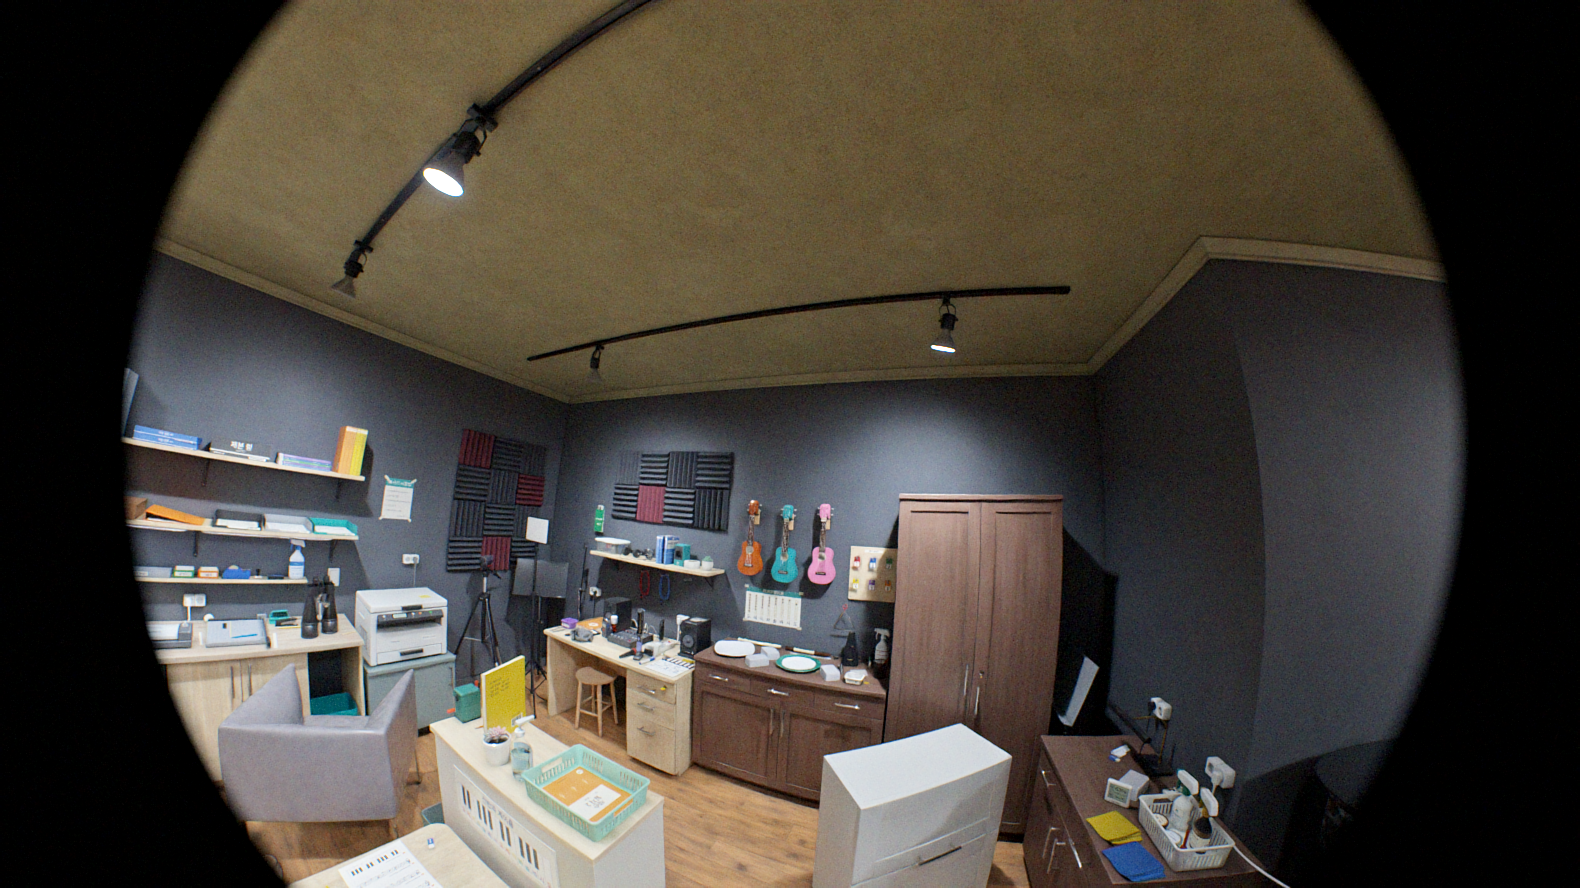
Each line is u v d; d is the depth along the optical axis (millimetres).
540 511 3329
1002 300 1612
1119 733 1407
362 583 1781
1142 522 1532
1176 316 1212
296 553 1379
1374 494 607
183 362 833
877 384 2631
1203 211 839
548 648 2436
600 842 664
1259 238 842
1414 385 561
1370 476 622
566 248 1383
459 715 987
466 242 1264
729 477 2859
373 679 1447
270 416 1303
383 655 1565
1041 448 2180
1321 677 585
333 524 1642
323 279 1318
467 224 1161
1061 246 1190
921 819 1090
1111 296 1417
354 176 800
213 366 986
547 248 1371
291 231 936
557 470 3546
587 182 1047
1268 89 424
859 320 1954
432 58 539
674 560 2720
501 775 800
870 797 1085
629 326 2119
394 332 2011
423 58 531
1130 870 582
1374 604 545
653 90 753
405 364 2133
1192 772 840
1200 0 340
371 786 818
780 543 2639
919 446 2452
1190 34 410
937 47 616
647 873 754
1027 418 2244
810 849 1444
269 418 1298
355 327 1769
